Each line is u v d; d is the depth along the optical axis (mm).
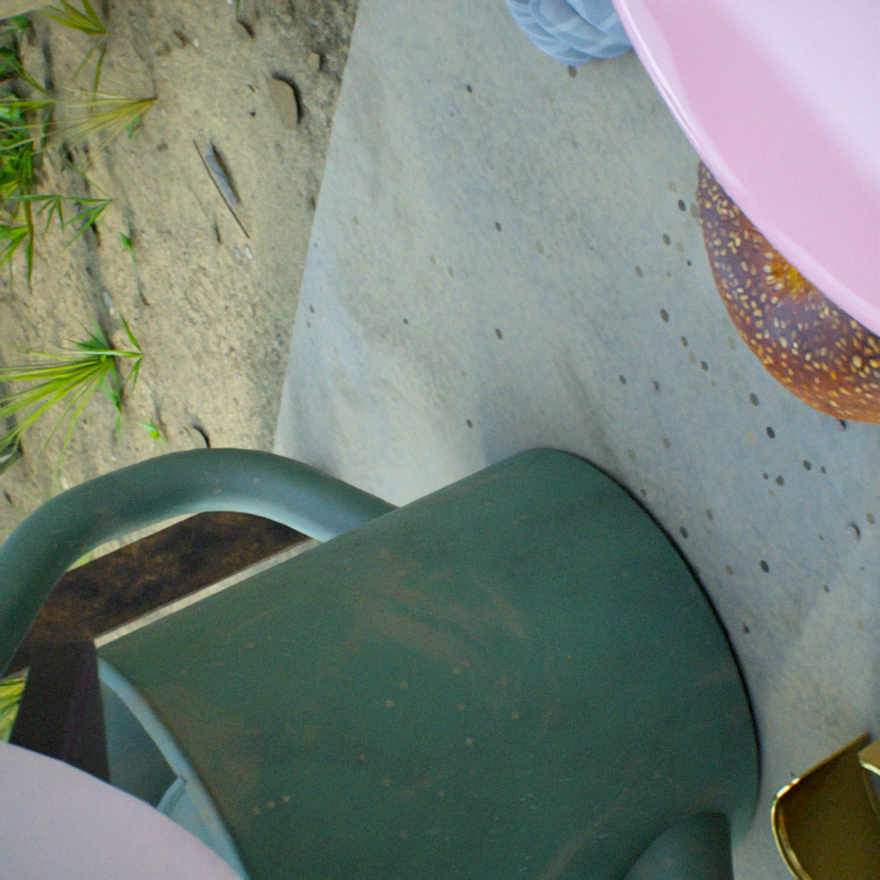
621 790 628
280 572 652
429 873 599
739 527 618
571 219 632
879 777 605
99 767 159
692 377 609
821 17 313
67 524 722
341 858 587
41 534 717
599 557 642
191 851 129
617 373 643
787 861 593
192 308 3268
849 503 567
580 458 683
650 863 638
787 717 635
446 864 601
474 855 605
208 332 3249
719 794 650
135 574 838
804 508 586
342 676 607
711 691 640
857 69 311
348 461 844
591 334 648
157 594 835
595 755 622
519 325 684
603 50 565
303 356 845
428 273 724
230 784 583
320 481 740
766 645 630
